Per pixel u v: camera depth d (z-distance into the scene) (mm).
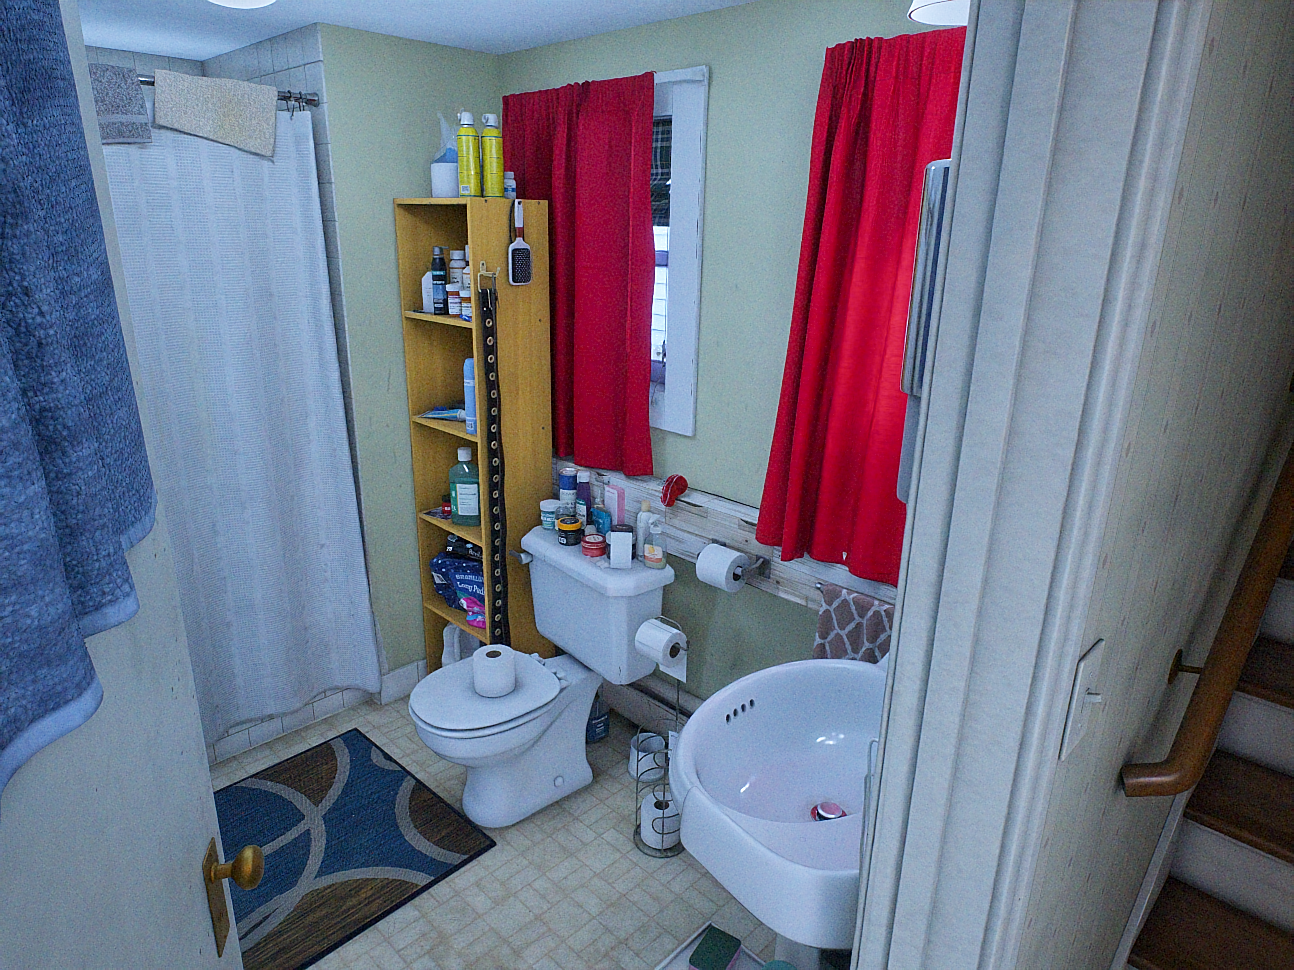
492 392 2425
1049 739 723
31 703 609
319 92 2345
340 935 1982
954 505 694
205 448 2384
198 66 2885
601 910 2081
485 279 2343
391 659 2934
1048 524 653
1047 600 671
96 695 650
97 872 758
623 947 1976
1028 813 739
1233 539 1385
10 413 560
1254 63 752
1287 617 1898
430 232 2623
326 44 2304
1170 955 1532
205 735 2515
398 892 2112
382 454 2722
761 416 2232
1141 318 617
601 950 1967
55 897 678
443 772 2587
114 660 824
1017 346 631
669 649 2121
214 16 2234
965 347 670
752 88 2041
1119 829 1221
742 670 2482
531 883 2161
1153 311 700
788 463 2070
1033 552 666
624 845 2298
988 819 745
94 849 754
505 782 2326
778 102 1997
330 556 2712
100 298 784
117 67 2008
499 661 2230
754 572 2173
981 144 629
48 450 659
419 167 2584
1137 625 963
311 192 2361
